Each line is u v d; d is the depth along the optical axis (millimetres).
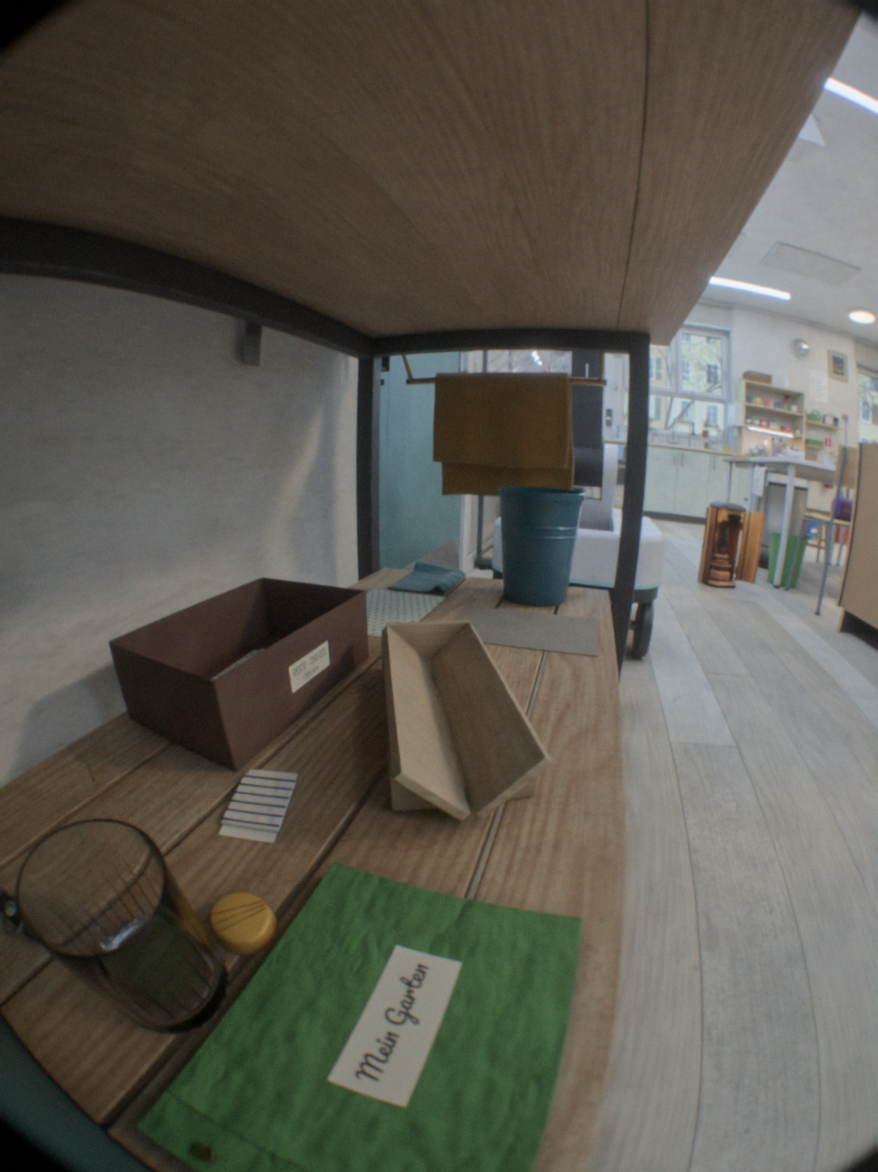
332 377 893
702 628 1497
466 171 268
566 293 559
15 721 309
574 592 865
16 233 148
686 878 500
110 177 164
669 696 1034
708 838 570
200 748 332
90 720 422
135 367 430
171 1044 96
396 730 309
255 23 66
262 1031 116
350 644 510
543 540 732
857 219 1521
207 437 591
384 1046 120
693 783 709
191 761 327
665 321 609
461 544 2063
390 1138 70
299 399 798
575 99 159
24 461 307
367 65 129
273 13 62
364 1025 131
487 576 2131
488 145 228
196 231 310
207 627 484
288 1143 57
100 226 229
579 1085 102
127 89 78
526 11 79
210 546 634
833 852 461
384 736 397
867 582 1253
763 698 987
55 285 270
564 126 193
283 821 279
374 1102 89
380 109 178
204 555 623
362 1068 107
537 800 317
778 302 3701
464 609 753
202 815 271
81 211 189
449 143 226
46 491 345
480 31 100
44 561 354
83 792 253
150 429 482
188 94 111
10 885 136
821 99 595
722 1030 248
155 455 500
